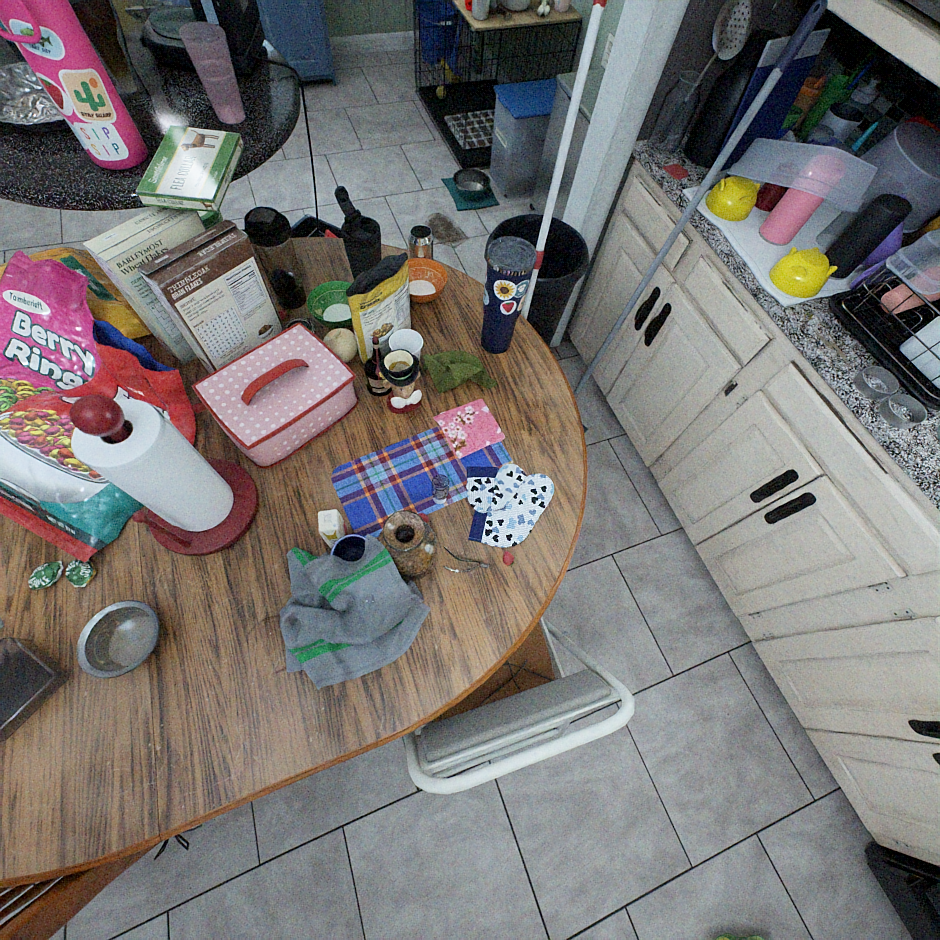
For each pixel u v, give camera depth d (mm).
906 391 1020
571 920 1275
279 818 1321
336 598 802
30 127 911
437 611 873
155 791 720
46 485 824
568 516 979
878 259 1144
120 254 828
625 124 1322
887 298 1014
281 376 955
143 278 830
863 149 1400
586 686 883
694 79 1294
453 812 1358
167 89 1026
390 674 818
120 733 750
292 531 919
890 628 1095
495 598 892
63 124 924
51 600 830
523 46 2796
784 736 1518
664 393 1597
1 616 813
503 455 1030
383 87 3076
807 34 970
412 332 1062
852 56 1370
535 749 754
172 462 699
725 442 1400
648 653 1600
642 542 1782
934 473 928
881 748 1217
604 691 860
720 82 1213
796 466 1197
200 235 857
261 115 1015
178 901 1234
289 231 1005
